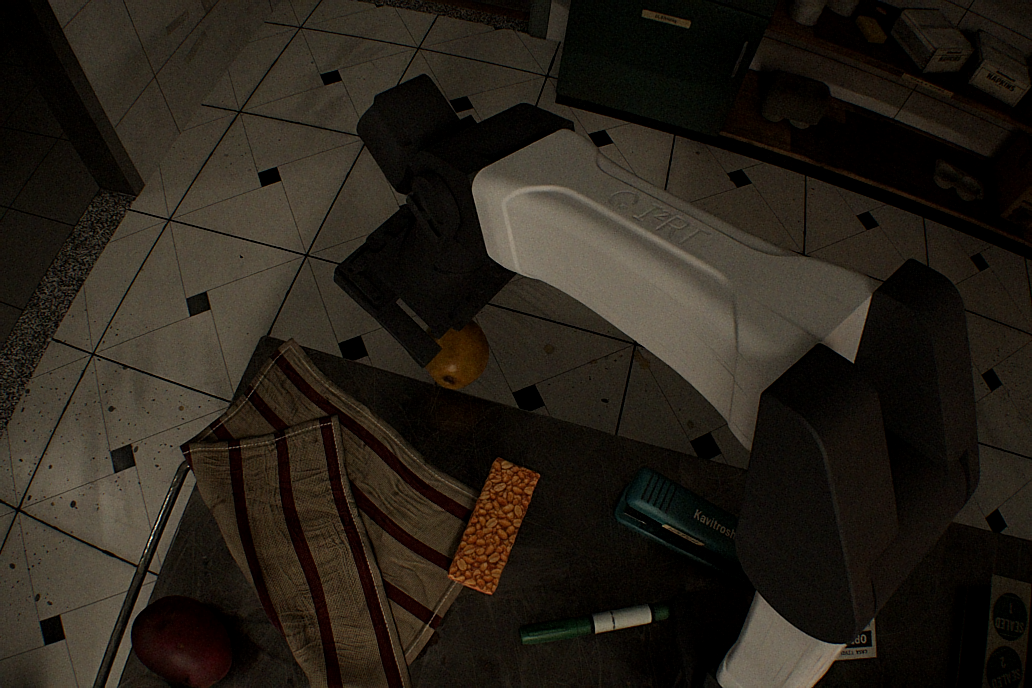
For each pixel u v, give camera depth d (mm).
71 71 1365
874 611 215
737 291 225
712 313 226
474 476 609
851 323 213
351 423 622
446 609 552
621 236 261
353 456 608
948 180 1931
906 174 1922
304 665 512
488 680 530
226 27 1962
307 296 1697
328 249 1764
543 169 303
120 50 1515
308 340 1642
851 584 199
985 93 1547
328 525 577
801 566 221
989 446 1636
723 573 575
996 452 1629
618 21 1659
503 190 301
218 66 2001
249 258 1736
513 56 2153
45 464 1441
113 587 1335
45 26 1227
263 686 512
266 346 652
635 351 1691
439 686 525
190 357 1598
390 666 525
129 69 1579
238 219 1790
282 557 560
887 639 558
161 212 1787
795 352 201
